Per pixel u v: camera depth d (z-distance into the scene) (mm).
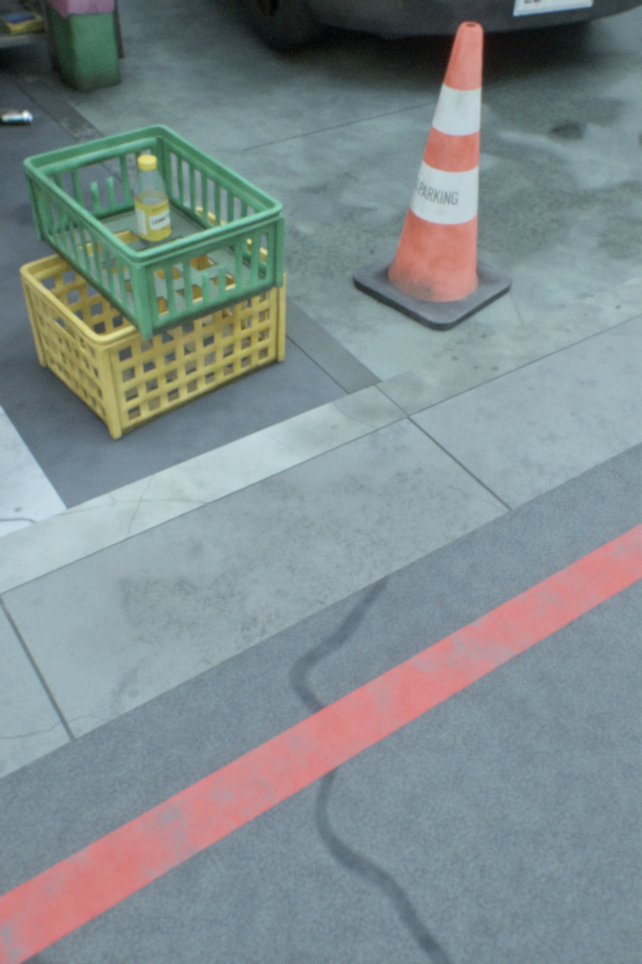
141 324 1770
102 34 3311
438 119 2154
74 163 1998
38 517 1827
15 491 1877
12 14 3411
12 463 1937
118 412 1960
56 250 2014
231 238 1784
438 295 2402
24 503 1854
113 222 2136
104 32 3310
